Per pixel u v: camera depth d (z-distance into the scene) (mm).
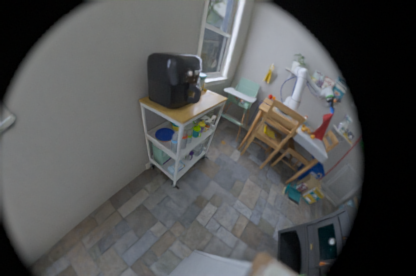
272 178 1465
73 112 468
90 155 707
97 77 458
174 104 621
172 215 1107
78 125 532
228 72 1465
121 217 1039
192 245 944
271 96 1385
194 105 725
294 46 768
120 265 768
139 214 1081
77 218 878
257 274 181
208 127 1123
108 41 367
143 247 898
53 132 428
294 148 1255
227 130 2042
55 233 698
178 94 580
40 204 502
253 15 806
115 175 1034
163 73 498
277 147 1241
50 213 597
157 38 523
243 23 874
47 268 541
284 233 968
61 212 690
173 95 573
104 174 913
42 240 580
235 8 685
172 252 895
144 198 1188
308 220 1052
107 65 454
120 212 1068
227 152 1694
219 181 1383
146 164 1342
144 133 1023
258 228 1042
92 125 605
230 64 1354
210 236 1000
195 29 625
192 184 1334
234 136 1955
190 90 617
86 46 314
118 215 1047
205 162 1543
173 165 1217
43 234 579
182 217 1102
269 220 1093
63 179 605
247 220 1101
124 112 736
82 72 384
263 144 1924
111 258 791
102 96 549
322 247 438
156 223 1046
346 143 815
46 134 400
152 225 1030
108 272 708
